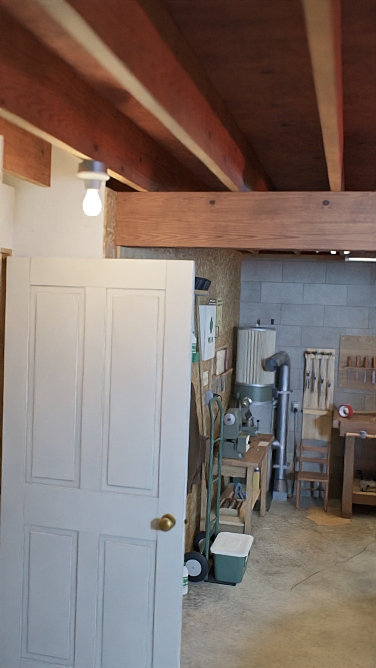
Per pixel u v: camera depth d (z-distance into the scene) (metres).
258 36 1.706
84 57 1.905
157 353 2.664
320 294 6.152
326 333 6.151
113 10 1.230
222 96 2.222
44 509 2.804
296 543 5.001
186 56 1.766
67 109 2.000
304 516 5.641
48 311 2.769
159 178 2.986
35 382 2.796
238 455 4.703
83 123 2.123
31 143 2.633
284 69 1.941
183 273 2.619
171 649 2.688
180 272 2.622
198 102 1.925
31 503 2.818
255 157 3.090
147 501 2.691
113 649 2.754
